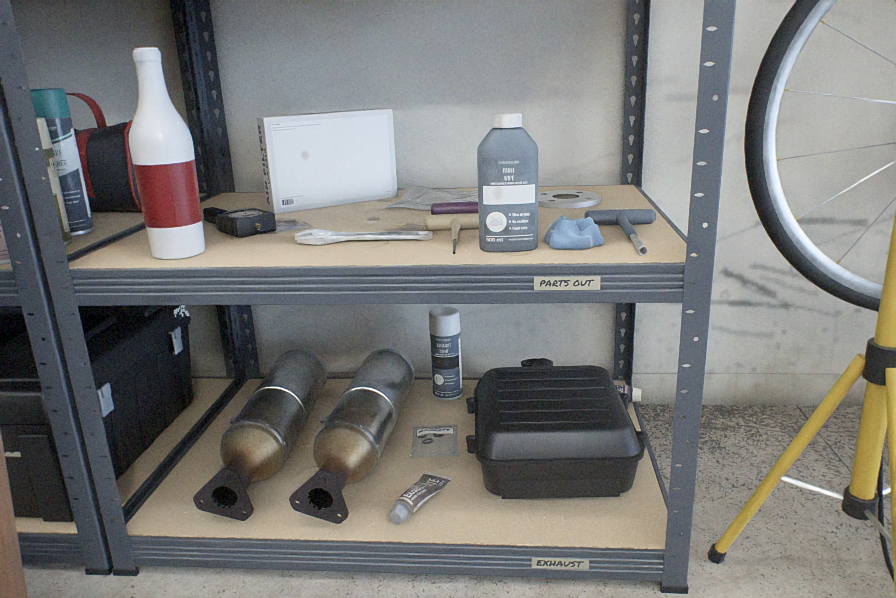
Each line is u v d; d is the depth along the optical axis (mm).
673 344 1564
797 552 1119
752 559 1107
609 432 1112
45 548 1123
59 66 1480
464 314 1583
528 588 1064
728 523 1193
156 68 933
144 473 1277
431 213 1198
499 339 1595
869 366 884
